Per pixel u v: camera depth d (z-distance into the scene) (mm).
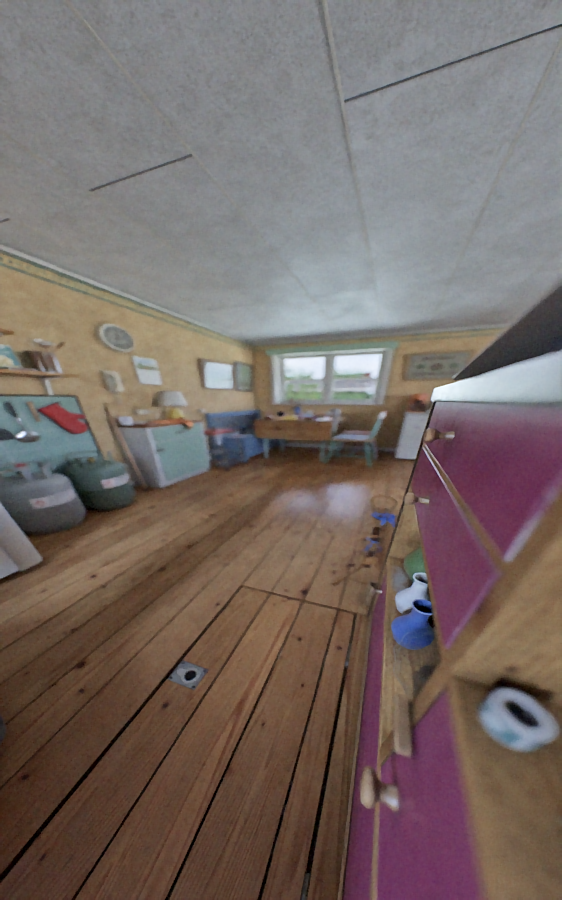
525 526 117
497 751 126
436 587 222
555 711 142
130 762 507
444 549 223
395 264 1406
